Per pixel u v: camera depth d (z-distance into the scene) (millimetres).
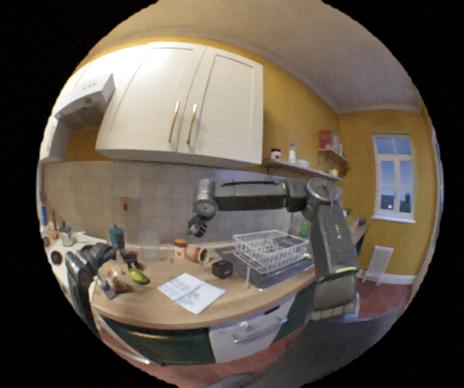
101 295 178
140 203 725
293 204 357
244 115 692
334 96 1654
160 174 783
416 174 651
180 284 468
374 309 491
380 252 1152
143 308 262
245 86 685
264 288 517
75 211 417
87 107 232
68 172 357
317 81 1448
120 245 447
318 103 1651
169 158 678
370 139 1511
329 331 65
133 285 360
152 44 341
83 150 450
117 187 639
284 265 693
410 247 584
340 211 289
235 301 431
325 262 213
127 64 321
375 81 694
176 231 844
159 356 184
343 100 1647
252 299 446
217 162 773
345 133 1956
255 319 439
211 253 857
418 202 586
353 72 859
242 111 685
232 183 368
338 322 73
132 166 687
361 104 1460
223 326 363
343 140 2014
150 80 430
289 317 613
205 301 398
